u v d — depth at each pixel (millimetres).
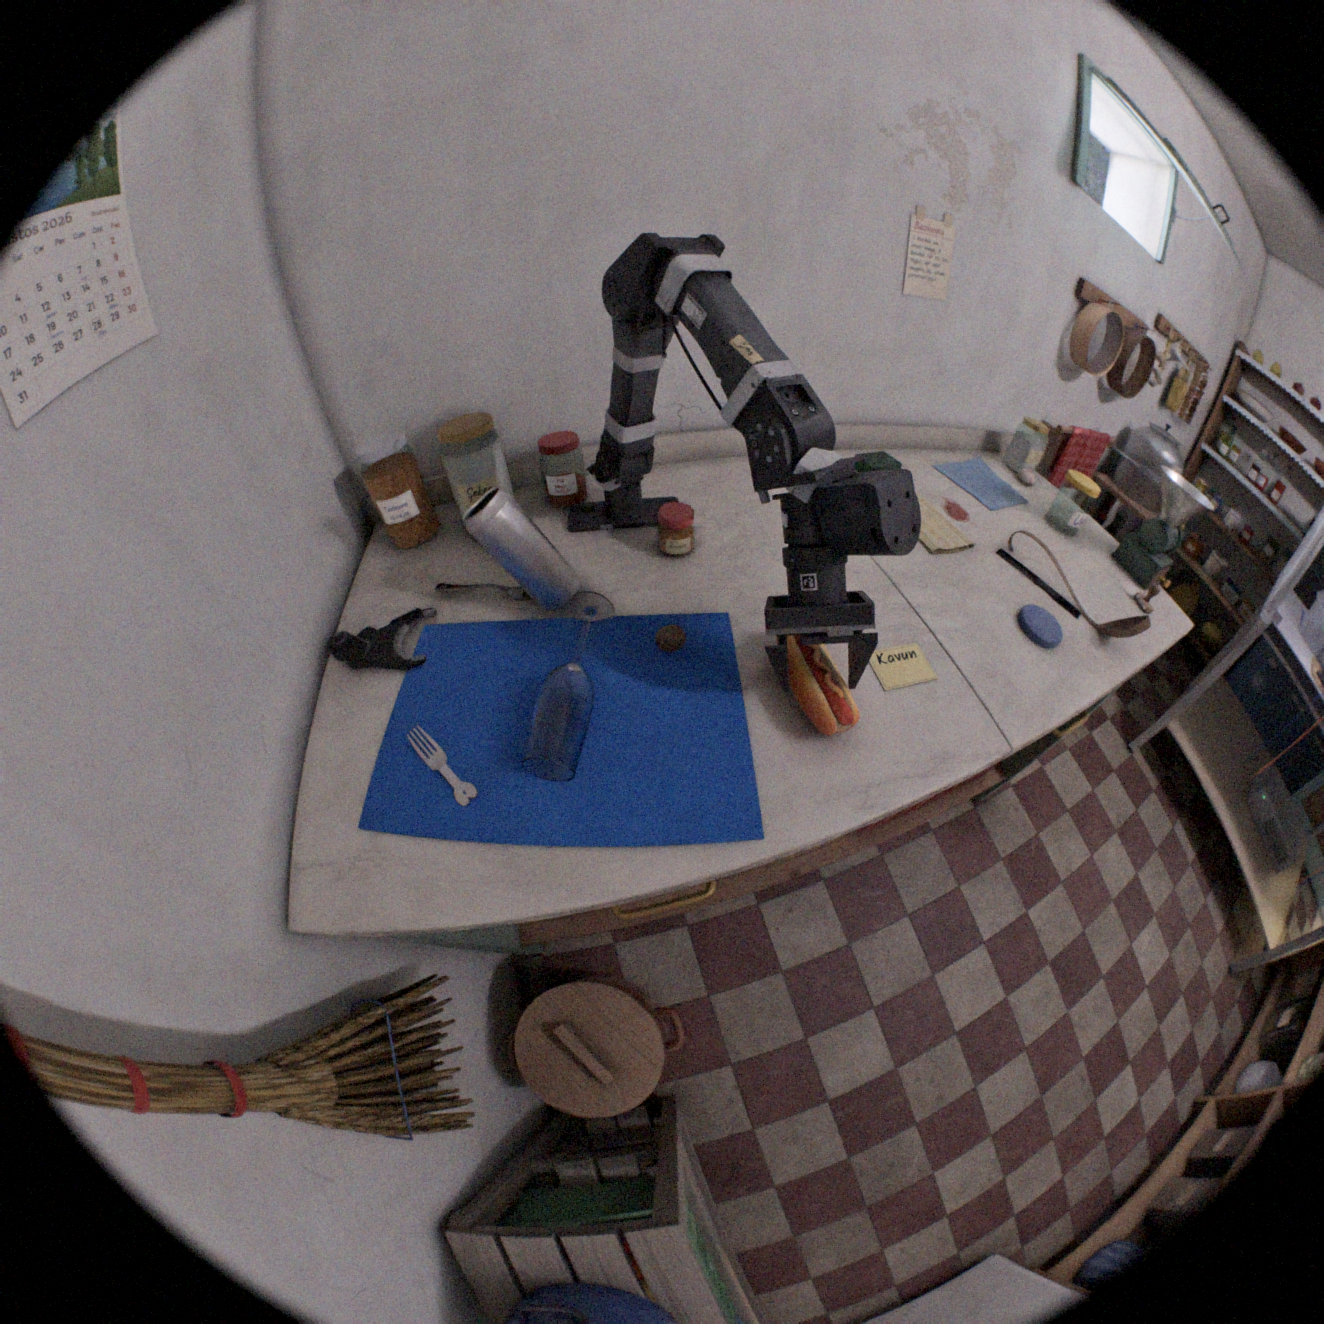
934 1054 717
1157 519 574
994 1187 360
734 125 386
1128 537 656
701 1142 624
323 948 343
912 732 453
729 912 1039
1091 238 506
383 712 467
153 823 181
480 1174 325
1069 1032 642
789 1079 731
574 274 547
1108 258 543
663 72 297
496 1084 548
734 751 441
